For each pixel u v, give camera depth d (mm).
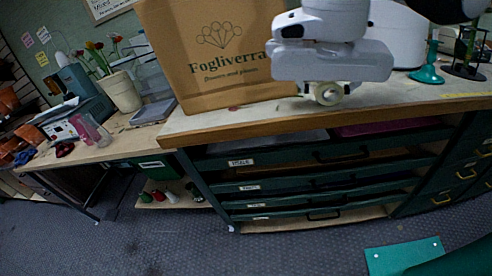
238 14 283
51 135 799
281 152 464
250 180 579
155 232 1129
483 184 546
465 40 401
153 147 548
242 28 302
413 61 385
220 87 392
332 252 791
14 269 916
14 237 1247
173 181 1211
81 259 1004
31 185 1231
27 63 884
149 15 276
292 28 205
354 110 310
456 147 381
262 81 382
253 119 360
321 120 329
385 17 340
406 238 707
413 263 585
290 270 774
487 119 296
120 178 1709
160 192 1059
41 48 820
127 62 559
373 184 615
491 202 595
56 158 691
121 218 1281
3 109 936
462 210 668
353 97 350
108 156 591
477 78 296
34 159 778
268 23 294
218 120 389
